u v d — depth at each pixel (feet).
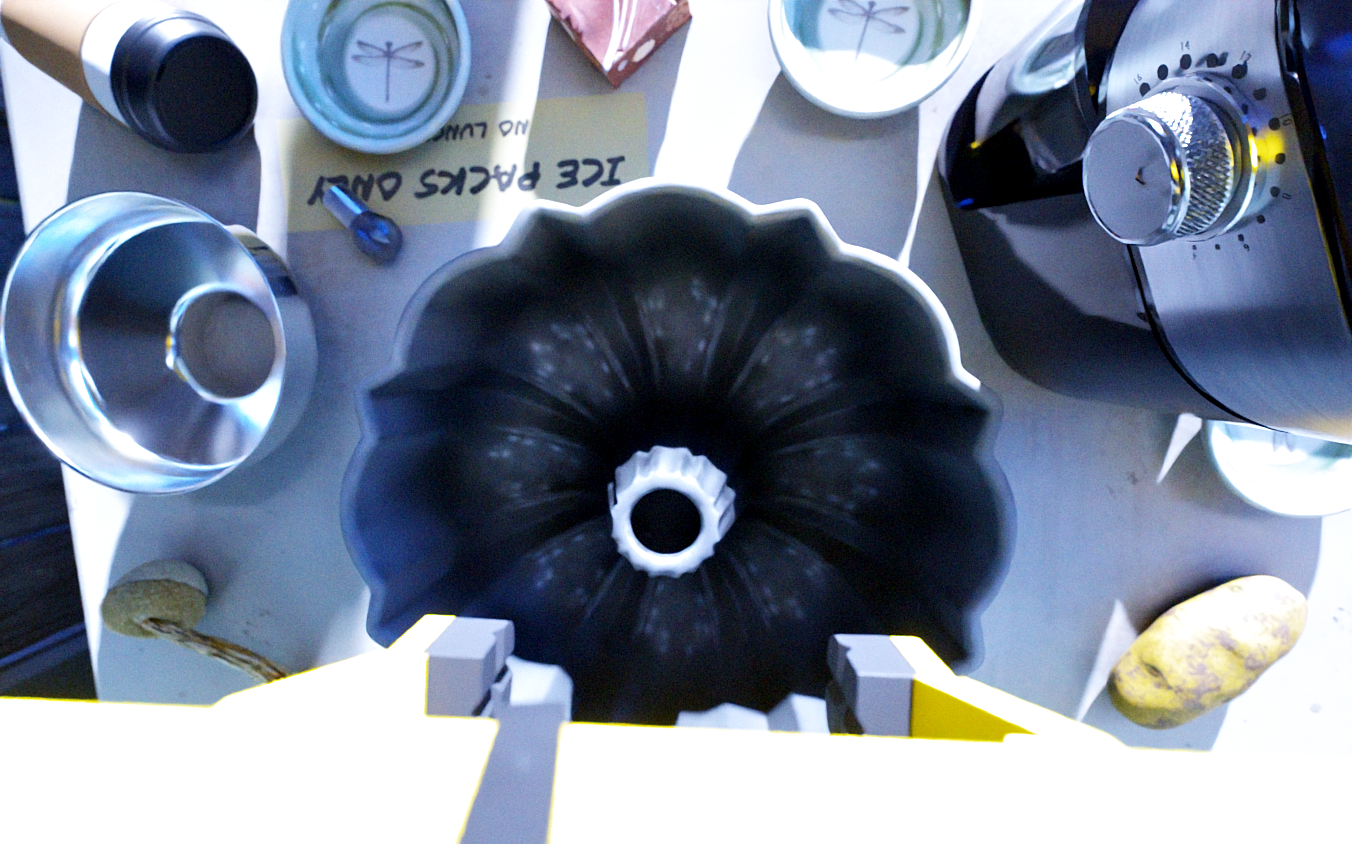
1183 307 0.580
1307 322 0.464
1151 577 1.057
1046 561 1.066
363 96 1.035
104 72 0.882
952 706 0.275
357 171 1.076
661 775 0.165
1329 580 1.036
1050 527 1.059
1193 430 1.026
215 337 1.129
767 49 1.009
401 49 1.023
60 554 2.760
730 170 1.033
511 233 0.743
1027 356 0.931
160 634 1.071
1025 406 1.041
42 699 2.287
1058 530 1.059
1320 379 0.481
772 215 0.720
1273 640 0.945
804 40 0.973
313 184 1.084
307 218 1.091
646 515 0.830
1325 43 0.406
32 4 0.905
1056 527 1.059
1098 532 1.055
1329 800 0.167
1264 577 0.992
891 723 0.296
